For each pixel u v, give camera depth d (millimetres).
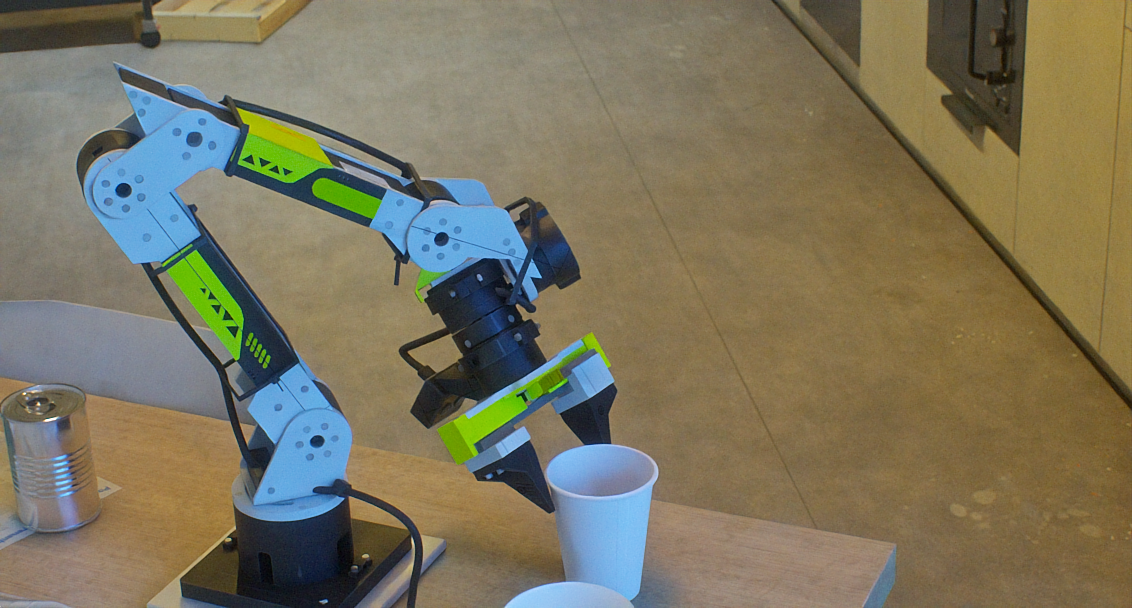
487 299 1576
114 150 1441
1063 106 3548
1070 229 3567
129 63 5672
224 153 1462
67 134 5111
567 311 3987
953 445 3416
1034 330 3830
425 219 1527
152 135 1435
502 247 1556
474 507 1755
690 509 1739
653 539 1695
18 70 5656
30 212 4602
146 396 2029
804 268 4146
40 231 4488
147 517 1756
